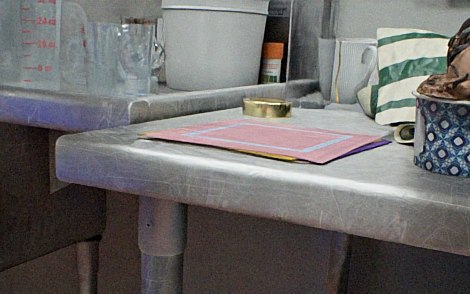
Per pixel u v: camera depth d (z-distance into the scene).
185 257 1.455
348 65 0.947
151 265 0.603
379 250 1.243
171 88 1.100
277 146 0.533
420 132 0.490
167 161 0.503
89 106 0.687
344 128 0.703
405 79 0.637
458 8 1.079
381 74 0.661
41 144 1.152
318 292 1.324
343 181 0.445
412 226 0.427
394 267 1.238
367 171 0.473
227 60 1.048
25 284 1.713
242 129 0.620
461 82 0.445
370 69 0.931
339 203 0.446
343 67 0.949
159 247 0.593
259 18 1.060
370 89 0.788
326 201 0.450
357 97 0.815
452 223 0.414
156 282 0.607
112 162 0.527
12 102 0.735
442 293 1.207
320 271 1.311
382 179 0.448
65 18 1.378
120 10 1.311
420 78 0.629
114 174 0.529
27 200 1.145
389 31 0.675
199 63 1.048
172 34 1.060
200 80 1.058
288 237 1.325
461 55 0.447
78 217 1.282
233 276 1.409
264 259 1.363
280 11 1.160
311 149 0.527
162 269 0.603
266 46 1.124
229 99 0.862
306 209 0.458
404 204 0.426
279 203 0.467
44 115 0.718
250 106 0.760
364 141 0.587
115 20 1.322
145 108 0.689
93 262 1.367
